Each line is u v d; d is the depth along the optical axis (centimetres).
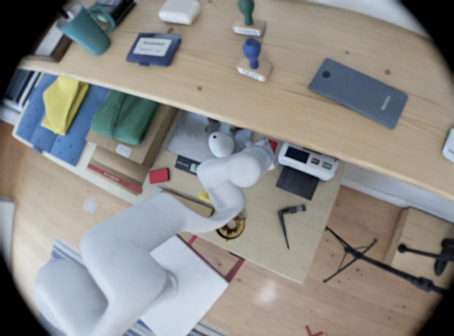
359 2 33.6
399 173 29.4
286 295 146.4
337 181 71.4
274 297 147.6
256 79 36.5
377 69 32.8
